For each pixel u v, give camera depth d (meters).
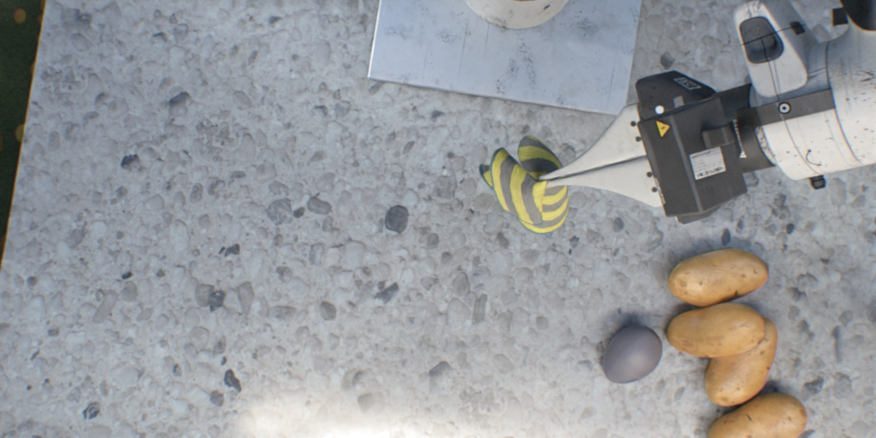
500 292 1.070
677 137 0.542
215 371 1.067
